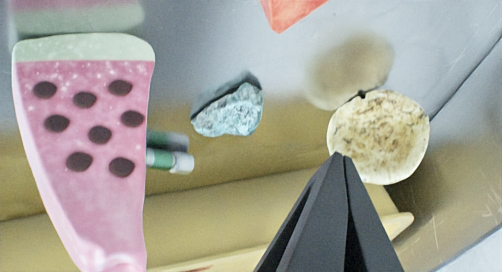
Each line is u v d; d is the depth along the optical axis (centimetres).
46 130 20.2
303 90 33.0
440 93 39.0
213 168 38.7
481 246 41.6
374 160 35.0
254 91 30.3
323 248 8.9
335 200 9.9
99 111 21.5
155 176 37.1
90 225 19.0
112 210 19.6
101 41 23.2
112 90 22.1
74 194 19.4
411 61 33.7
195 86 29.3
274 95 32.5
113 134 21.1
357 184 10.6
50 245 35.5
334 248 9.0
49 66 21.7
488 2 30.2
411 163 33.8
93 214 19.2
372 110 35.8
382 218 40.7
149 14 23.4
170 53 26.2
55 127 20.4
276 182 41.8
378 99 35.4
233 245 38.1
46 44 22.2
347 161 11.0
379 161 34.9
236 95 30.4
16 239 35.2
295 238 9.1
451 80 37.7
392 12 28.5
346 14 27.6
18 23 21.3
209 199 39.9
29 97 20.7
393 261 9.4
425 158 43.7
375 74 33.8
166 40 25.3
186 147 34.9
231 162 38.7
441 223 42.8
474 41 33.8
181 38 25.5
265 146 38.1
